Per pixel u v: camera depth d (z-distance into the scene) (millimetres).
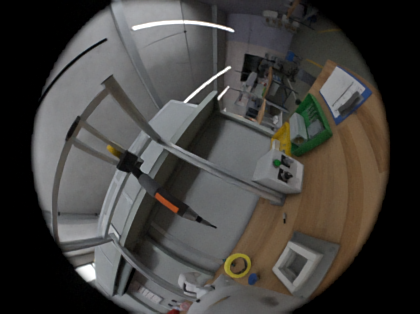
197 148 678
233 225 454
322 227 70
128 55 849
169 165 534
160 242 396
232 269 224
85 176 910
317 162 181
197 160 391
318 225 85
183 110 861
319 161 173
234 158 635
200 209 507
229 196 534
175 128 767
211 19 1462
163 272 266
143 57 1189
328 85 119
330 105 131
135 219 341
